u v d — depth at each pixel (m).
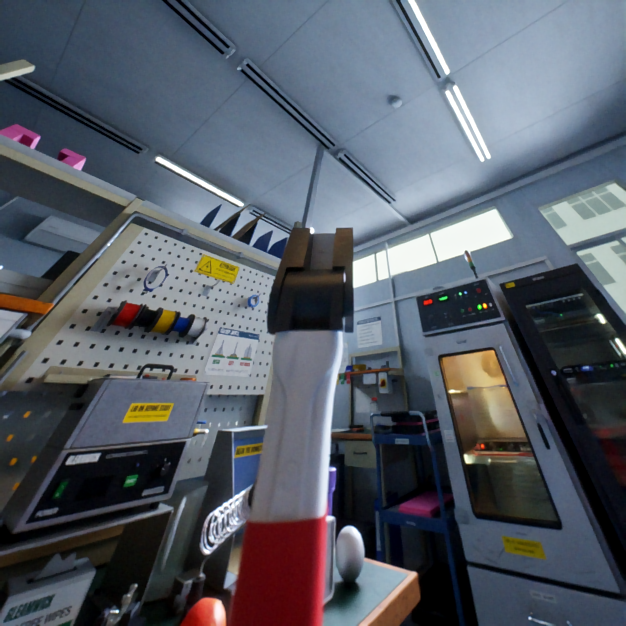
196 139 2.348
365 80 1.993
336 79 1.977
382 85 2.029
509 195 2.866
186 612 0.357
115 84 1.924
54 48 1.711
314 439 0.147
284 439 0.145
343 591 0.415
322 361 0.180
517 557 1.011
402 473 1.877
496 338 1.569
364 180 2.740
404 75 1.974
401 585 0.422
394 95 2.098
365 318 2.994
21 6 1.522
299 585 0.106
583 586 0.906
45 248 2.380
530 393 1.315
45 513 0.356
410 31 1.702
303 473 0.134
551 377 1.290
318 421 0.154
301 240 0.283
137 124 2.200
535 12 1.675
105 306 0.677
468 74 1.986
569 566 0.929
